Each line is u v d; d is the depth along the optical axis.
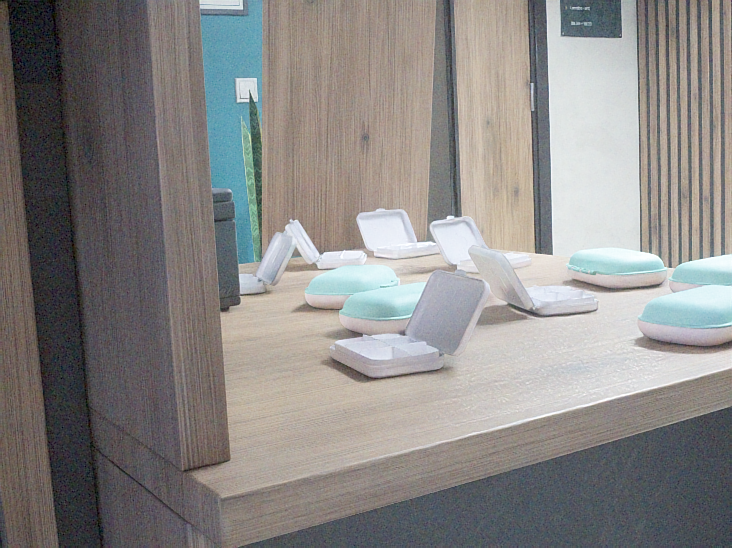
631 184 4.342
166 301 0.531
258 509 0.512
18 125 0.649
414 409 0.645
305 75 1.471
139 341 0.578
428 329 0.818
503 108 3.922
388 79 1.551
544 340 0.837
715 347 0.777
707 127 4.013
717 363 0.725
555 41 4.031
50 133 0.660
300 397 0.689
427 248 1.469
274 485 0.517
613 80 4.227
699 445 0.904
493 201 3.937
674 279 1.010
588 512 0.833
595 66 4.163
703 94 4.010
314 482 0.529
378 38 1.524
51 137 0.661
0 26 0.616
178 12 0.516
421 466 0.567
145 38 0.514
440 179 5.623
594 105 4.180
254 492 0.510
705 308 0.777
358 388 0.706
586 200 4.204
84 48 0.606
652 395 0.667
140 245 0.557
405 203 1.624
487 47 3.852
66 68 0.643
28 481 0.652
